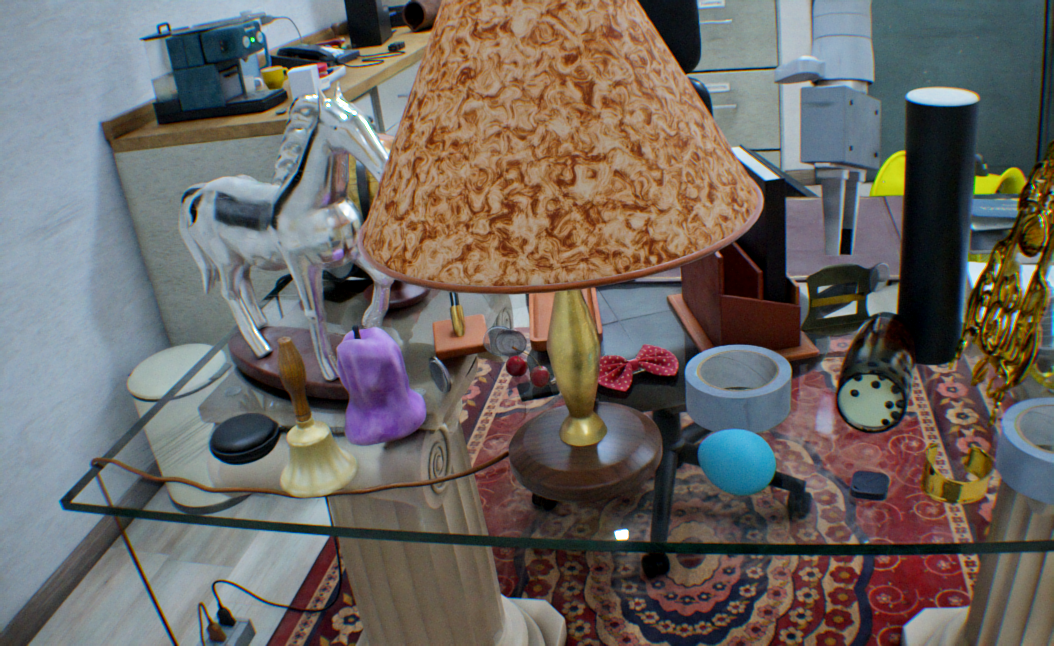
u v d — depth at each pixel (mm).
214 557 1970
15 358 1775
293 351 831
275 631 1721
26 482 1789
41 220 1859
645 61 644
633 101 629
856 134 977
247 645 1692
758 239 983
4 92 1734
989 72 3398
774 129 3101
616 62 628
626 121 624
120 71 2122
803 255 1245
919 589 1598
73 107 1955
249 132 1980
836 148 954
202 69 2047
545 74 617
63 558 1885
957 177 844
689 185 640
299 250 954
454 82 642
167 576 1920
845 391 840
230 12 2625
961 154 833
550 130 615
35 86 1827
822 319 1048
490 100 625
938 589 1589
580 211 612
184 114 2112
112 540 2046
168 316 2274
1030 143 3490
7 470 1735
